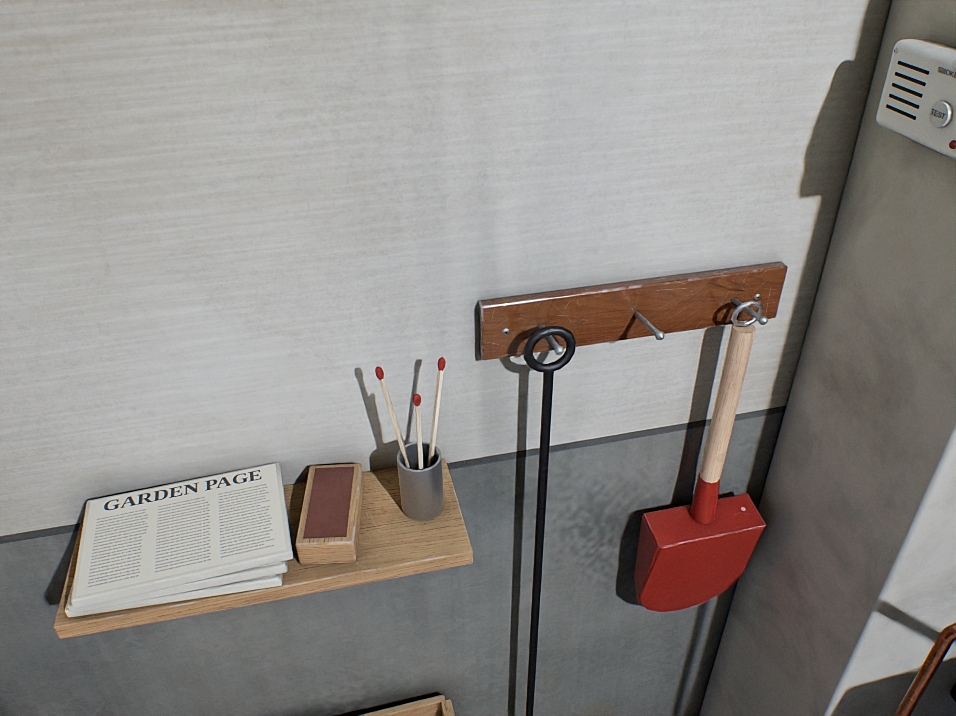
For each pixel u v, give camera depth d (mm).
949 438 725
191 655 1010
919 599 877
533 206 757
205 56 614
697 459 1020
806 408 951
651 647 1254
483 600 1083
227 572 740
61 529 845
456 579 1044
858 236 813
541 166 735
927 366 740
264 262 725
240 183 678
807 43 725
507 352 828
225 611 977
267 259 724
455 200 734
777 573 1073
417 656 1122
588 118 718
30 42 579
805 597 1010
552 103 702
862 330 828
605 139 734
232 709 1095
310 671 1085
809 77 746
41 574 875
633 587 1148
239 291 736
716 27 697
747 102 746
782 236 847
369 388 834
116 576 726
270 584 754
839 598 935
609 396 921
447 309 801
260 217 700
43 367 732
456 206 738
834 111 773
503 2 643
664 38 692
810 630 1008
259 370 790
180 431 809
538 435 930
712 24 694
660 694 1348
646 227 800
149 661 998
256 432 832
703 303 852
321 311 768
